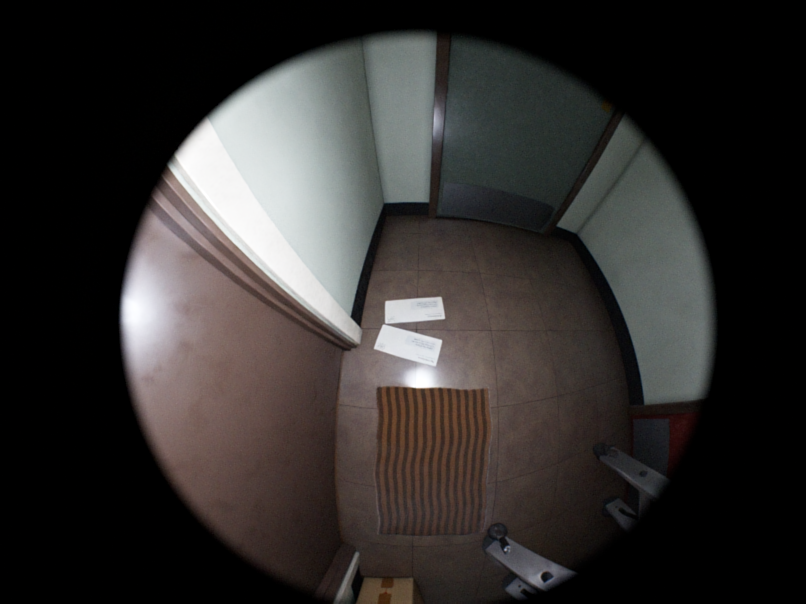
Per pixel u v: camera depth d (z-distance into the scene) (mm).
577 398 476
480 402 490
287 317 278
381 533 280
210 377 108
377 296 665
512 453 417
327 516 254
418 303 649
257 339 204
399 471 400
